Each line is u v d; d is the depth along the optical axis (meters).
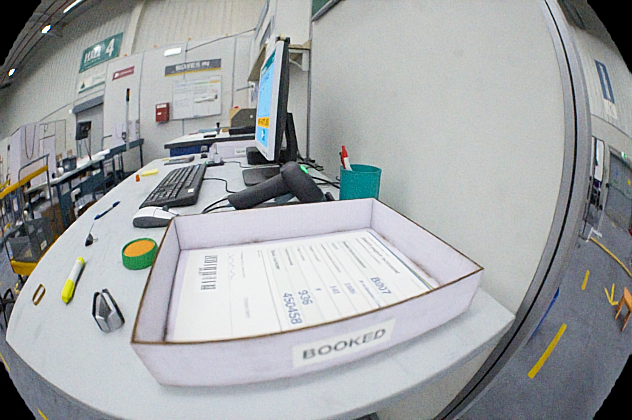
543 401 0.389
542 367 0.600
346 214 0.445
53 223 1.321
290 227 0.419
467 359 0.196
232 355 0.157
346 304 0.269
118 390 0.121
